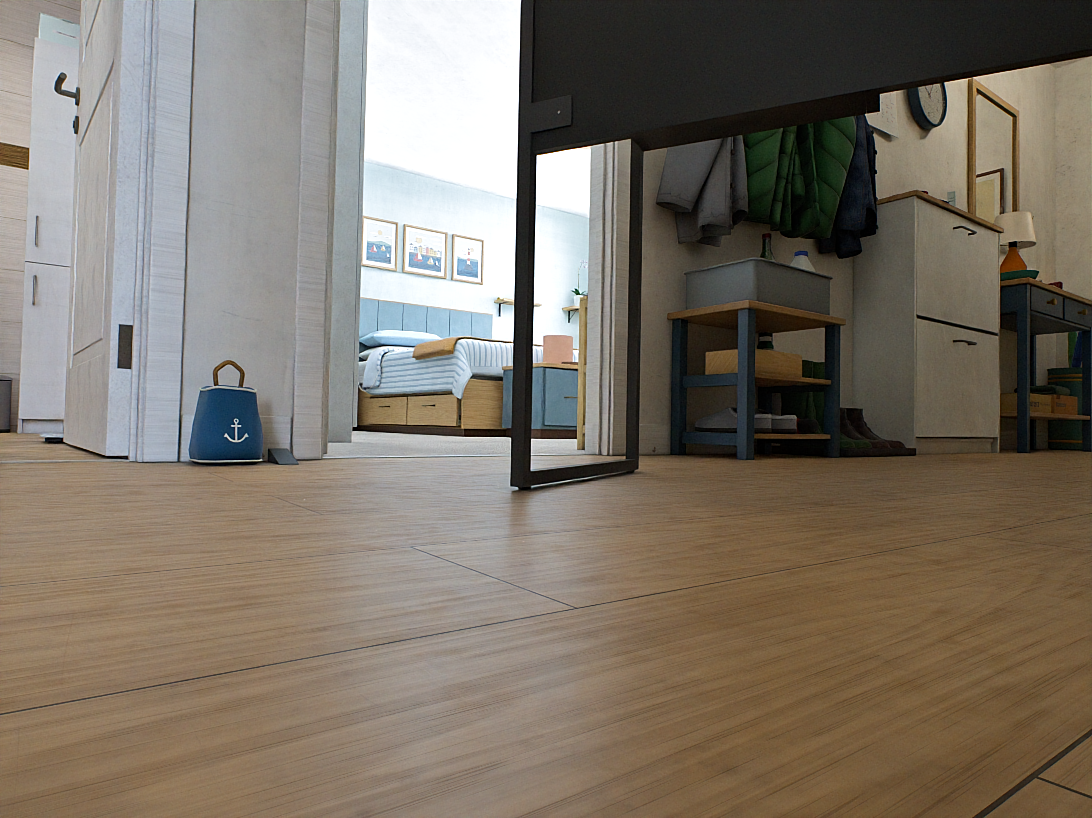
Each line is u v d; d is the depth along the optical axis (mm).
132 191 1393
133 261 1393
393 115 5049
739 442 1927
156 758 178
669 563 444
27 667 240
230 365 1404
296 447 1467
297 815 154
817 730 202
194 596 339
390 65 4339
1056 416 3313
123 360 1378
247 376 1423
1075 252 4109
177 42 1340
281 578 381
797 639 289
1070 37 657
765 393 2378
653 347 2127
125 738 188
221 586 360
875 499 884
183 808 155
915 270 2615
